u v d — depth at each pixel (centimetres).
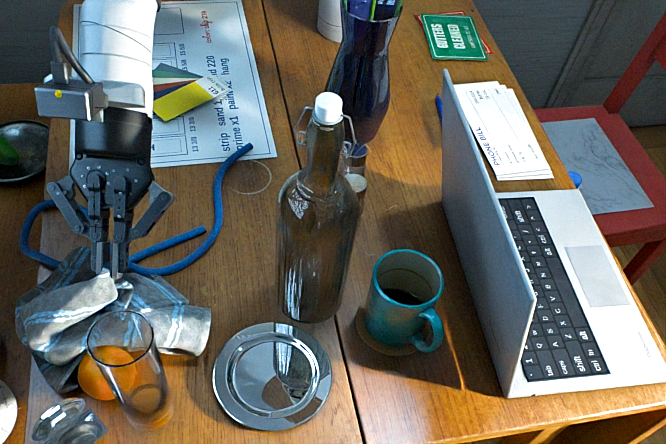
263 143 91.2
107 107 58.3
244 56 102.5
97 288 62.3
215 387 67.8
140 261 77.2
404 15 114.5
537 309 77.2
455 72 106.1
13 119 129.1
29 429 63.9
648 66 141.1
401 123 97.1
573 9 160.4
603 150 143.5
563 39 168.0
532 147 96.2
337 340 73.6
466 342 75.3
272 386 69.1
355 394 69.8
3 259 109.2
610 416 73.1
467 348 74.8
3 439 87.6
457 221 78.6
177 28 105.0
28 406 65.3
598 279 81.1
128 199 62.1
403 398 70.1
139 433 64.8
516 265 54.0
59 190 61.5
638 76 143.1
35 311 63.1
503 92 103.4
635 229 130.6
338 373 71.1
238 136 91.5
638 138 219.4
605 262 82.9
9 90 133.9
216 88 96.2
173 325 67.5
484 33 113.8
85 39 58.2
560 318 76.7
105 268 62.8
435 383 71.6
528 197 88.3
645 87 205.6
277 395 68.5
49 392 66.4
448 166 77.1
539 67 174.7
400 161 92.2
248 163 88.7
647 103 212.5
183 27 105.3
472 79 105.5
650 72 201.6
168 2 109.0
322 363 70.8
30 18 133.7
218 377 68.5
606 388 73.6
